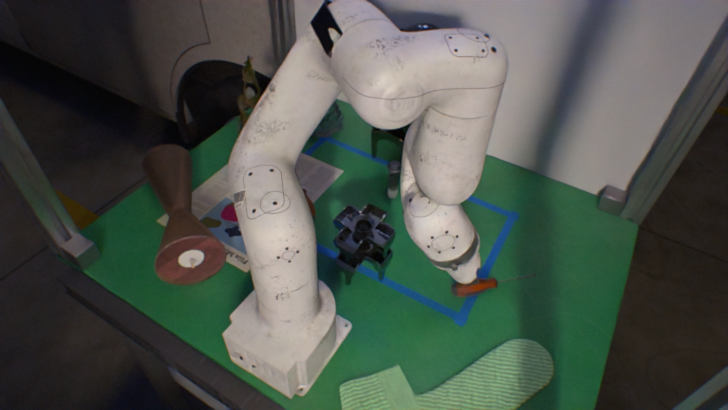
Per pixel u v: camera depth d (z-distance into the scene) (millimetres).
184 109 1719
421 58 411
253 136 551
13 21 1926
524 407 638
